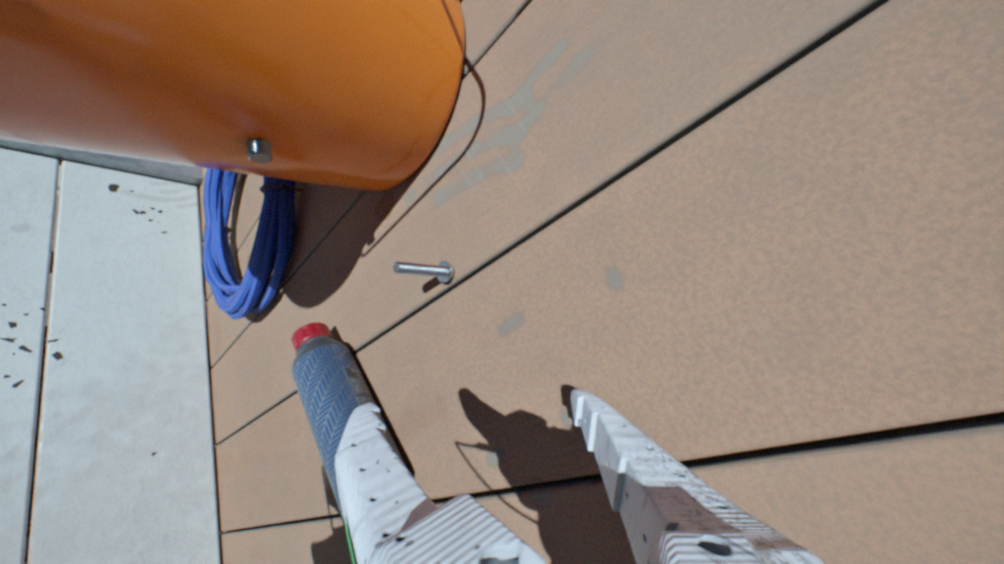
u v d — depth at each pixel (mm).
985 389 105
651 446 90
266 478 458
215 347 638
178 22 139
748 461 142
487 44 243
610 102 184
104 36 130
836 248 127
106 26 128
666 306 162
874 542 118
